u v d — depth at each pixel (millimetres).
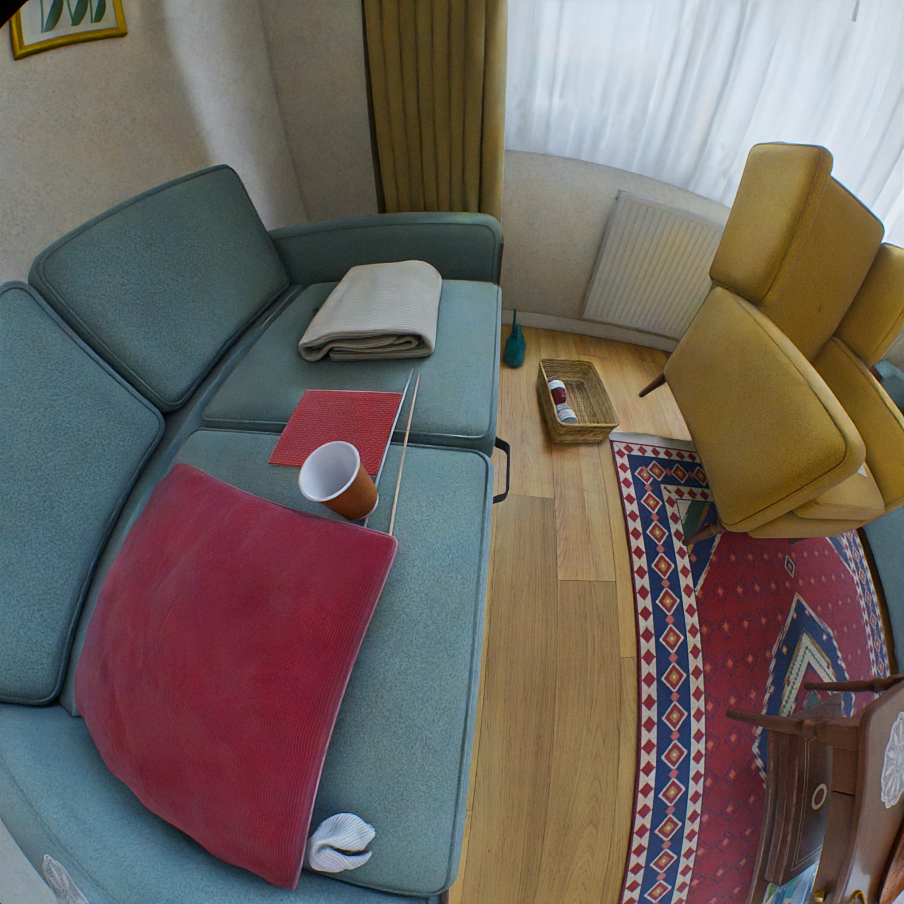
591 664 628
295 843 121
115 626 160
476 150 572
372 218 659
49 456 205
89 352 265
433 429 461
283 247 688
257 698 166
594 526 836
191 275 428
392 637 290
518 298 1272
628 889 267
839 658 506
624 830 379
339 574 241
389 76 390
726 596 691
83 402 258
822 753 253
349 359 527
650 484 906
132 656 151
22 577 145
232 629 189
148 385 395
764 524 531
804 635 583
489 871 342
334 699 205
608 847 356
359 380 505
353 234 672
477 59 354
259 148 562
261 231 588
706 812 358
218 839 93
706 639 630
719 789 388
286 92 492
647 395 1157
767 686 523
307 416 452
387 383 502
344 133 664
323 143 687
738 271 502
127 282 294
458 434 460
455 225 654
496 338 603
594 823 401
